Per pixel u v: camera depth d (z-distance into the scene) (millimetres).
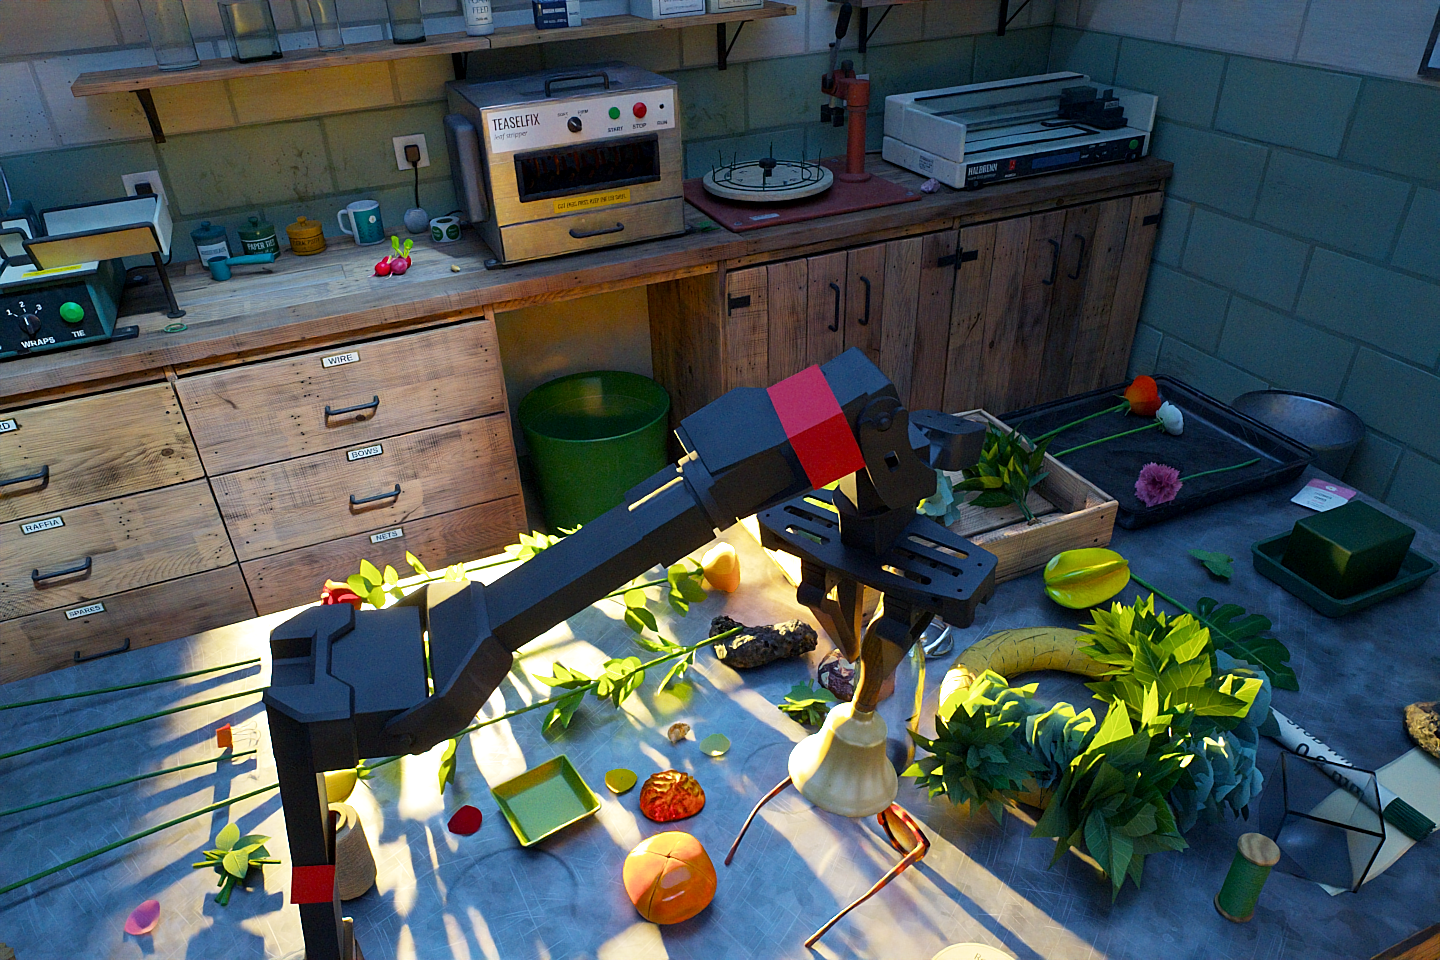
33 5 2176
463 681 512
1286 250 2593
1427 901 856
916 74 3063
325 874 589
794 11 2597
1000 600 1232
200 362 2115
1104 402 1609
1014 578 1264
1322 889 872
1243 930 843
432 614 554
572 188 2301
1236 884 832
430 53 2323
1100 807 865
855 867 918
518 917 892
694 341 2771
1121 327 3083
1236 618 1180
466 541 2571
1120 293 3008
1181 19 2717
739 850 941
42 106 2274
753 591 1272
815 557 597
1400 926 838
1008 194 2667
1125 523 1333
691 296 2704
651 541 522
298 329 2139
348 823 884
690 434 550
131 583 2284
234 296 2290
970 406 3007
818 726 1070
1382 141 2295
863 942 854
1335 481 1415
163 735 1106
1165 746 904
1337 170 2412
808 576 631
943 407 2968
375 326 2219
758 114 2936
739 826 964
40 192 2355
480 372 2350
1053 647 1096
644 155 2602
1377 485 2515
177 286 2370
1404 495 2454
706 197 2712
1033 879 897
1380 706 1049
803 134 3024
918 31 2994
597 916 889
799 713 1084
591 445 2665
